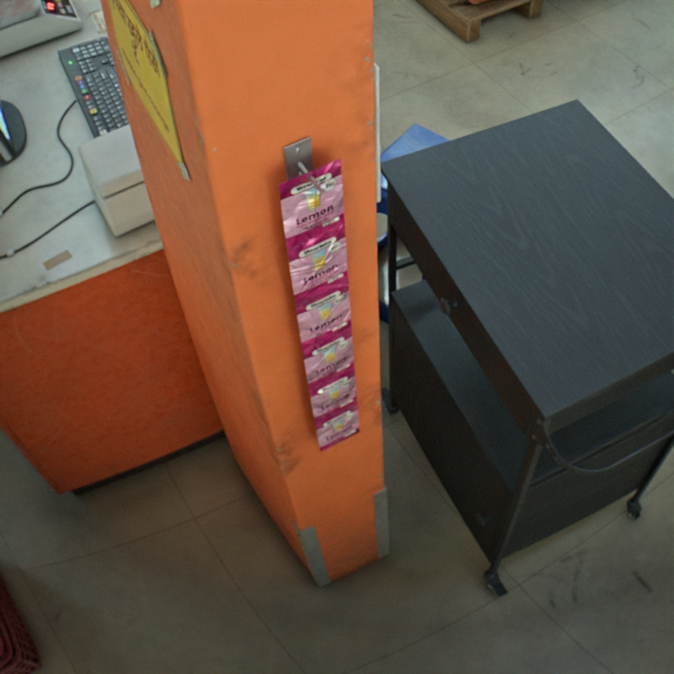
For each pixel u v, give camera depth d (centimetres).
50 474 164.1
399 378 185.8
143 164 124.0
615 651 144.5
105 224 149.3
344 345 103.6
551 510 150.3
